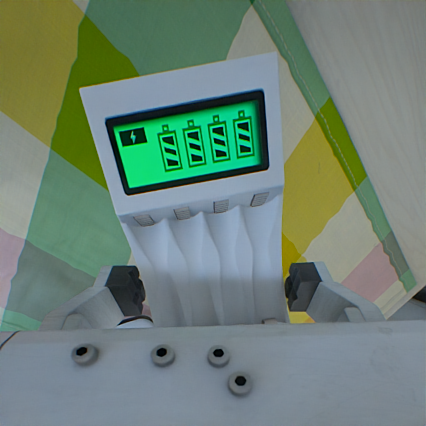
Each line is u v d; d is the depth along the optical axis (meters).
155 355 0.054
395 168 0.145
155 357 0.054
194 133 0.071
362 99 0.120
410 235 0.179
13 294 0.134
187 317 0.105
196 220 0.091
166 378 0.054
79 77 0.092
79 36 0.086
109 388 0.052
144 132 0.070
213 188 0.076
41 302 0.141
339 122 0.122
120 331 0.063
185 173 0.074
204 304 0.108
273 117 0.070
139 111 0.068
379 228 0.168
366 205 0.154
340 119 0.122
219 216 0.093
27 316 0.144
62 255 0.128
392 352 0.059
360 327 0.064
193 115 0.069
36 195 0.110
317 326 0.065
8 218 0.113
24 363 0.056
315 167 0.133
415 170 0.149
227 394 0.052
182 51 0.095
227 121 0.070
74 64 0.090
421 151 0.143
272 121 0.071
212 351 0.055
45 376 0.054
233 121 0.070
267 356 0.058
